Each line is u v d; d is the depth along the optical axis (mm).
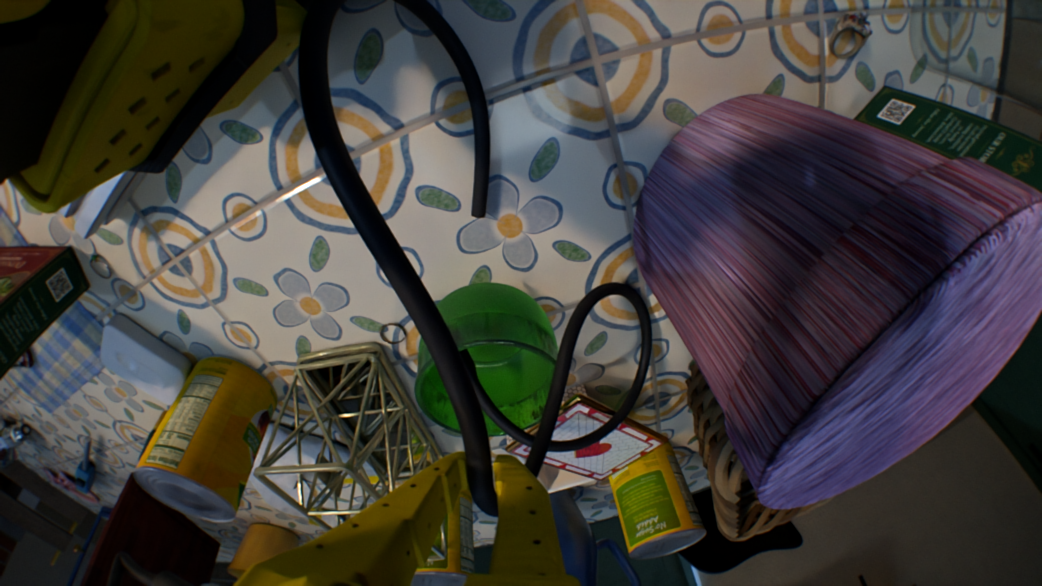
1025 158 81
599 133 178
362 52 143
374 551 66
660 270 182
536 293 235
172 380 233
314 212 187
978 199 57
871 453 112
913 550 1037
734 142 141
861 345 72
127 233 174
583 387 290
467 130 171
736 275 122
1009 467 972
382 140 170
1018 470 930
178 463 171
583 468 299
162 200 167
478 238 208
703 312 143
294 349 245
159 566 355
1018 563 682
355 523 75
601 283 235
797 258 99
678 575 1605
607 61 156
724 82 163
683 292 159
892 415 93
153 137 56
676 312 173
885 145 92
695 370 283
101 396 261
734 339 122
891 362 71
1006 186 55
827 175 99
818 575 1191
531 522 77
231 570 390
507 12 140
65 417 281
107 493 406
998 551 782
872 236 76
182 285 202
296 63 141
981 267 55
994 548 803
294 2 84
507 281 228
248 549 397
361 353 247
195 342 232
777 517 315
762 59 155
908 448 125
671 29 147
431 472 98
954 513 1026
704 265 142
